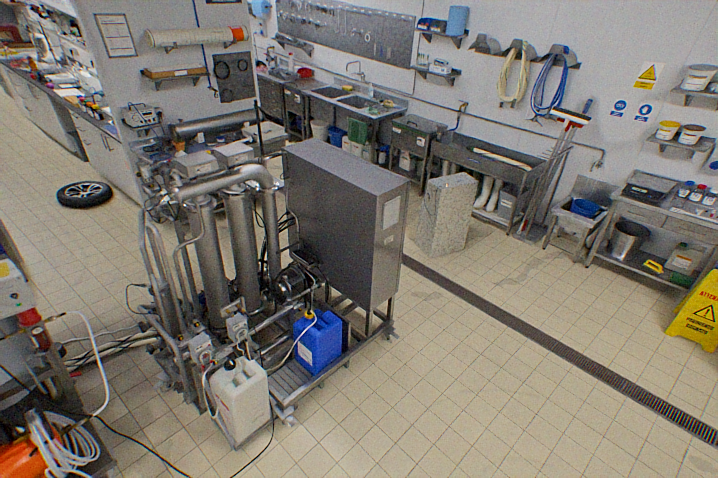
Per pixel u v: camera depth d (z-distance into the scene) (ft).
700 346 12.610
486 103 17.013
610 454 9.862
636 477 9.534
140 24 13.807
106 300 13.009
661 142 13.160
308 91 20.971
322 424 9.950
